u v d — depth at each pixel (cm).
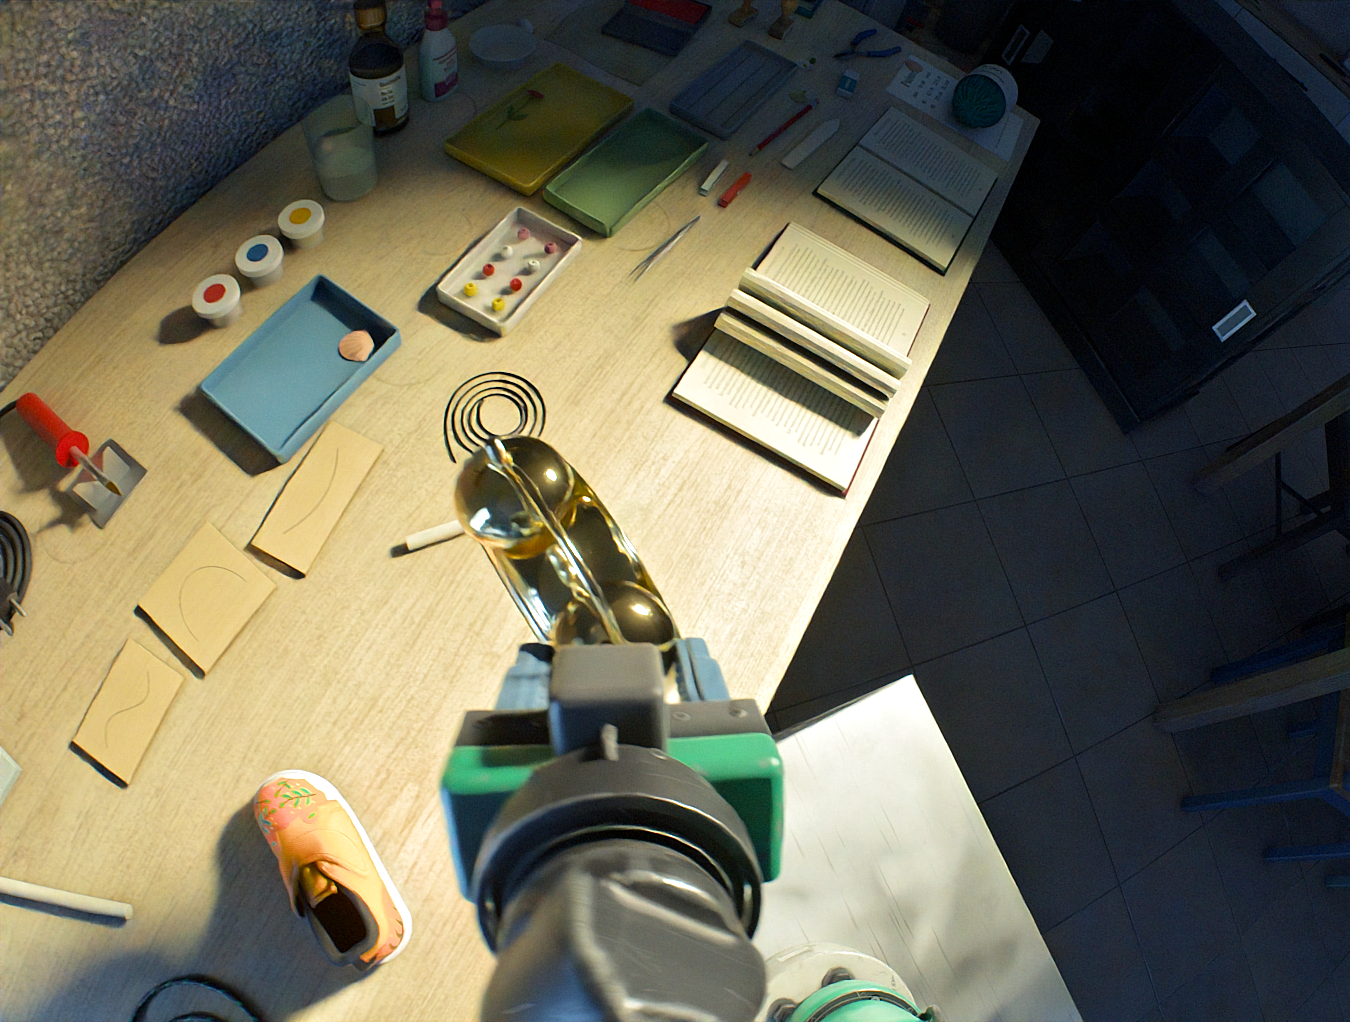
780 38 91.4
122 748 36.6
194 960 33.6
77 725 36.1
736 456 62.5
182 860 35.9
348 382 51.6
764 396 64.7
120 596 40.6
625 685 14.9
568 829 12.1
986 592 155.1
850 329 64.5
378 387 54.3
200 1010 32.3
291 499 47.9
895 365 65.0
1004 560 160.0
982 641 149.9
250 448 48.6
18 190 35.5
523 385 58.7
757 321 64.2
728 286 69.9
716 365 64.4
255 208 56.4
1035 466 174.5
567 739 14.5
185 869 35.8
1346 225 120.0
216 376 48.2
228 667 42.2
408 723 45.5
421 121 66.7
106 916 32.1
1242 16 183.6
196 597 42.5
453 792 13.5
